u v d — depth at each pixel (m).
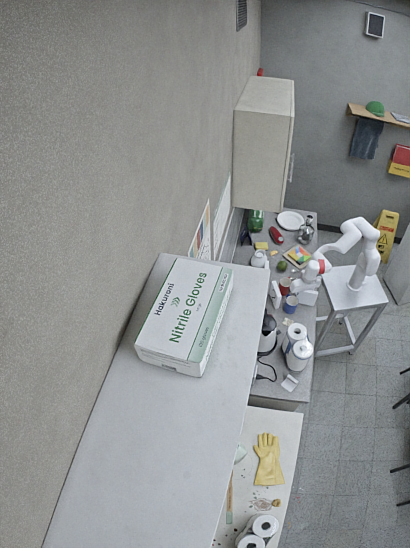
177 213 0.881
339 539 1.559
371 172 3.118
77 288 0.443
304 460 2.088
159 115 0.631
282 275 2.232
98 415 0.510
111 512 0.386
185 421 0.505
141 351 0.551
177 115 0.739
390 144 2.820
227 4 1.026
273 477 1.314
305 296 1.999
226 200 1.720
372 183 3.207
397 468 1.798
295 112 2.904
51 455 0.387
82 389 0.482
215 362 0.583
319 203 3.595
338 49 2.316
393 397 2.354
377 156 2.965
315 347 2.486
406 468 1.704
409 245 2.708
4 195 0.276
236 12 1.214
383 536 1.486
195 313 0.582
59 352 0.410
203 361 0.536
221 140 1.337
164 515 0.387
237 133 1.612
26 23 0.228
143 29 0.468
